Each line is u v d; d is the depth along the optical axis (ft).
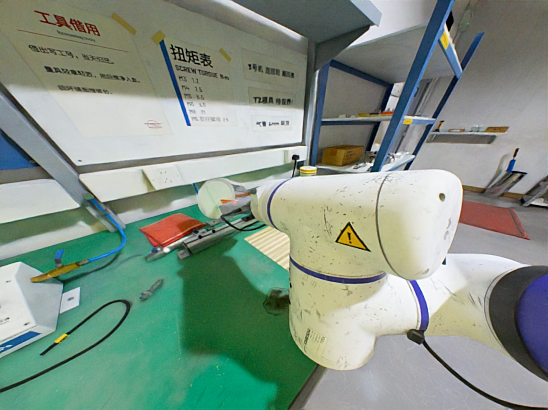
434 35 1.815
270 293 1.097
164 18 1.345
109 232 1.759
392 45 2.274
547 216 6.165
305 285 0.496
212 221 1.893
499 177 7.333
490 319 0.385
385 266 0.323
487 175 7.900
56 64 1.129
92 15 1.130
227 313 0.985
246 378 0.730
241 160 2.344
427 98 7.827
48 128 1.232
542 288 0.346
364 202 0.331
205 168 2.052
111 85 1.330
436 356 0.445
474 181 8.297
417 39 2.121
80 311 1.005
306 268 0.482
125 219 1.944
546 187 6.305
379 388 2.204
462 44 6.622
